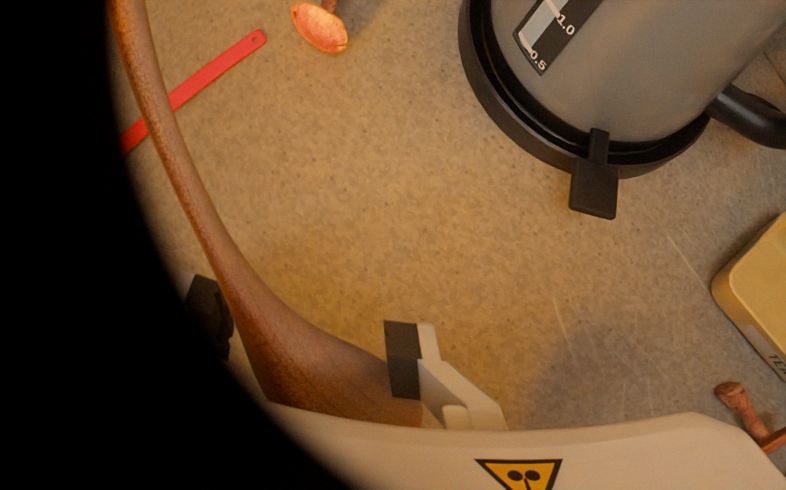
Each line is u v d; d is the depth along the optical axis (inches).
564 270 10.27
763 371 11.14
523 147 11.31
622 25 9.32
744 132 12.48
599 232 11.31
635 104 10.53
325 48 9.09
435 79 11.07
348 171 8.65
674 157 12.69
